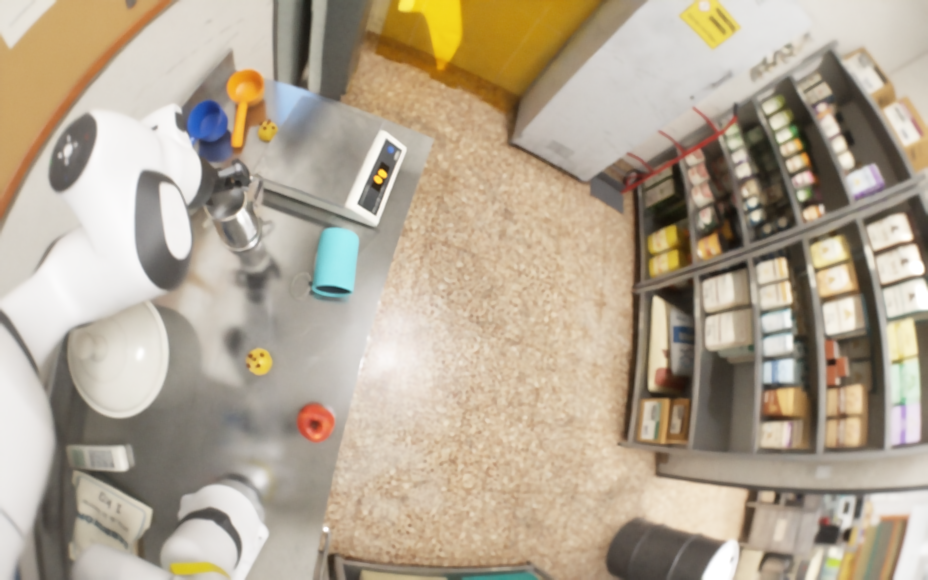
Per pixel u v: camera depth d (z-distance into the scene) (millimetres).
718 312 1741
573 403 1844
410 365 1553
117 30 274
